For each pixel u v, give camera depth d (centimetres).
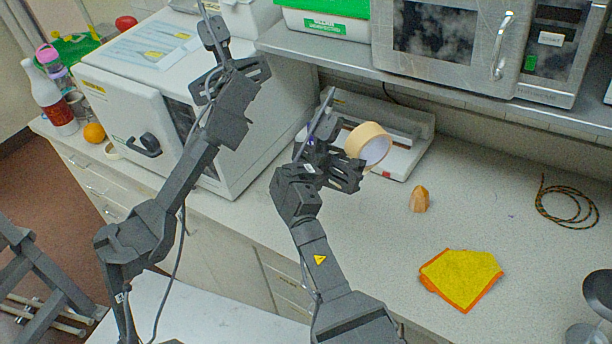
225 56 77.4
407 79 89.4
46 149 308.2
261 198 126.7
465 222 112.1
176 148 117.5
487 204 115.1
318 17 102.0
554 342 89.2
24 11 281.2
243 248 131.9
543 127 116.9
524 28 68.5
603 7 63.3
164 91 107.3
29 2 277.9
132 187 154.3
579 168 116.9
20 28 282.4
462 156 128.1
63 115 154.9
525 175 120.2
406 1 76.5
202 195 130.6
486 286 98.1
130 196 163.8
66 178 283.9
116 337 107.3
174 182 73.0
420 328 96.1
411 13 77.4
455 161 127.1
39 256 180.6
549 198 113.9
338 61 97.2
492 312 95.1
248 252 131.7
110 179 164.3
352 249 110.8
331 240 113.5
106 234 72.0
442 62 80.2
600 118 74.6
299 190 68.5
